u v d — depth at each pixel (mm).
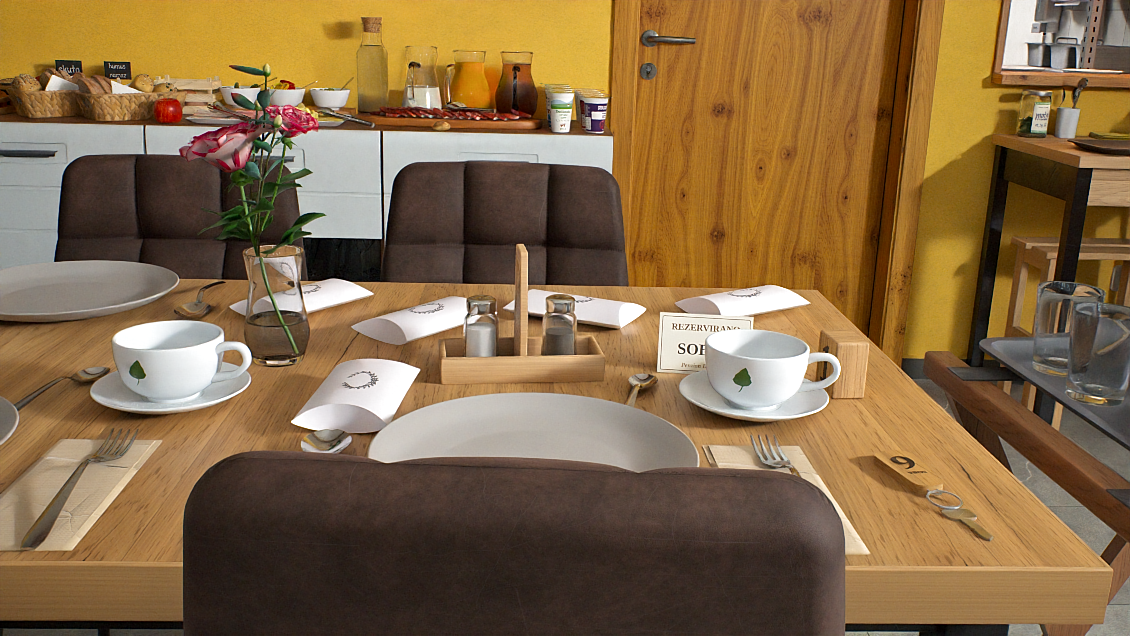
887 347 3460
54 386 1060
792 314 1394
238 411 1008
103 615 739
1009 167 3209
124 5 3097
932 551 778
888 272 3401
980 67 3239
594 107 2807
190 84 3012
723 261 3491
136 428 961
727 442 968
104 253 1702
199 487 579
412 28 3146
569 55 3184
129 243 1720
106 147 2727
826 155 3407
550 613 572
